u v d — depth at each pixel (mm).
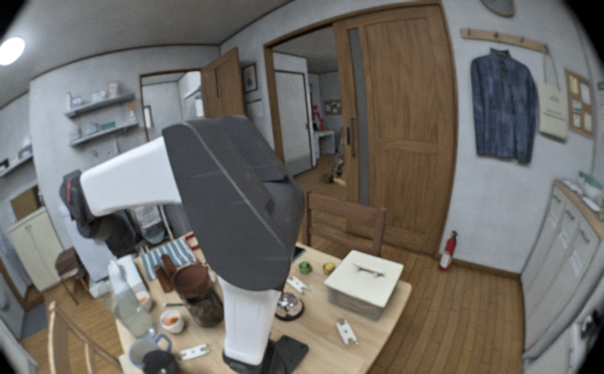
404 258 1540
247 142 163
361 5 1095
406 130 1335
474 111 890
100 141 1536
